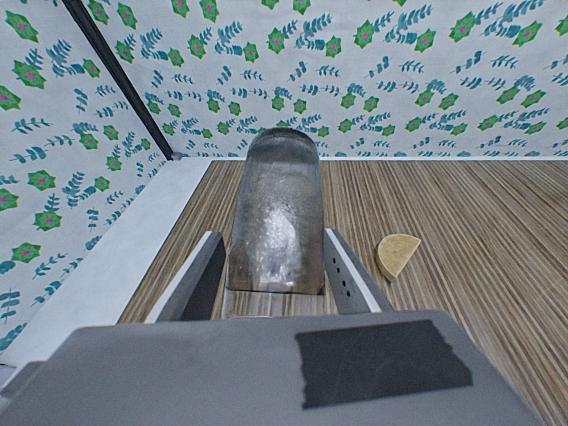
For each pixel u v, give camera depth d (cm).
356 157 72.3
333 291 9.3
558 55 45.0
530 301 36.5
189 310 6.2
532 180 57.9
